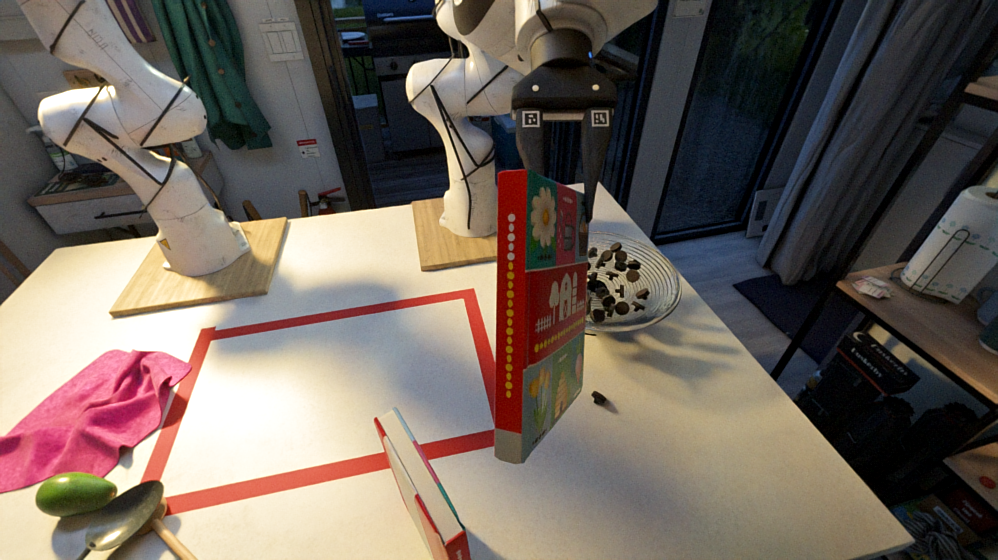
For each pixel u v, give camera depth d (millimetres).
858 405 1397
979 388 994
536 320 307
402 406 721
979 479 1037
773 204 2540
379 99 4963
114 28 725
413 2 2955
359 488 618
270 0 1412
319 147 1744
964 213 1081
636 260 849
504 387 304
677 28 1793
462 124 925
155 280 972
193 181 909
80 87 1420
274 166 1748
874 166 1929
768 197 2508
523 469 634
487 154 965
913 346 1113
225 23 1329
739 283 2274
